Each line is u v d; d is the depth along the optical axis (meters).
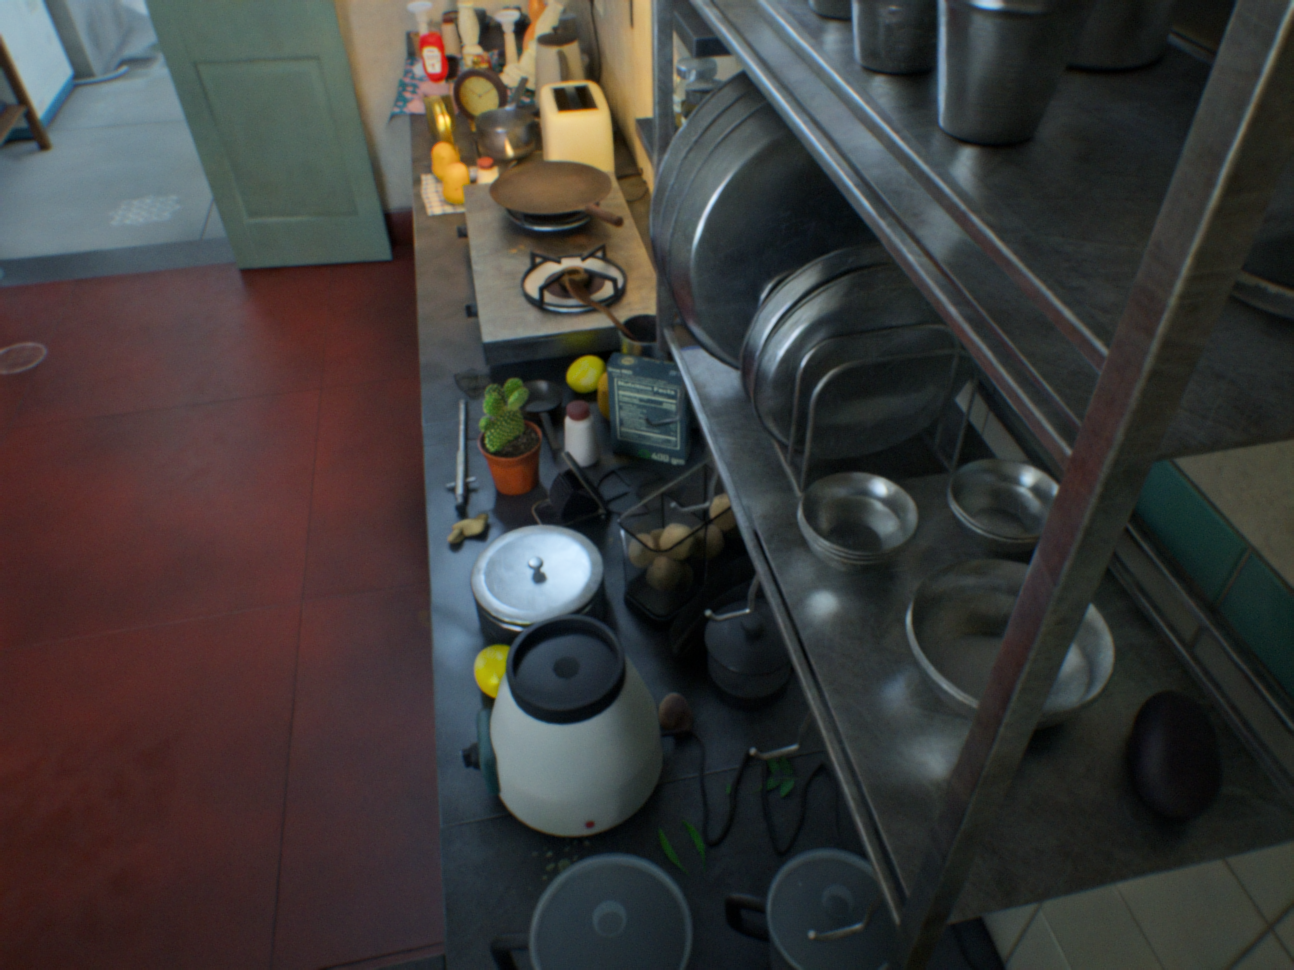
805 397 0.747
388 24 3.388
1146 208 0.403
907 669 0.632
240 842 2.012
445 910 1.084
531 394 1.783
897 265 0.689
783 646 1.241
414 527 2.710
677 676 1.324
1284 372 0.315
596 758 1.066
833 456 0.805
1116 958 0.809
